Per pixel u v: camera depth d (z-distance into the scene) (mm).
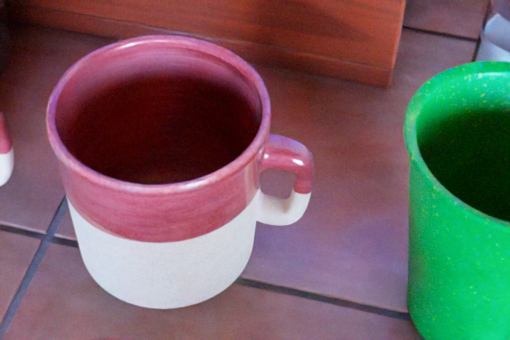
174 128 404
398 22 445
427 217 307
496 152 353
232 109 380
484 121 345
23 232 405
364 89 478
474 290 315
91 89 370
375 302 382
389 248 403
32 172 429
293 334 370
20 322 370
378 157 443
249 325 373
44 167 432
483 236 288
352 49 464
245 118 373
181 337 368
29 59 487
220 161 406
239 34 476
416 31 517
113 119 389
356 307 382
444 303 334
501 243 287
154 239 337
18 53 491
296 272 392
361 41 459
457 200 284
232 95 375
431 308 344
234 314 376
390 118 463
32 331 367
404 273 393
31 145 442
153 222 329
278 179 430
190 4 470
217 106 386
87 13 491
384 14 444
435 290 332
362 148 447
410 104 314
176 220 329
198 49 373
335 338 369
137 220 328
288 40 471
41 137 446
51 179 426
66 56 490
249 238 377
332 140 450
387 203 422
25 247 397
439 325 348
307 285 388
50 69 482
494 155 354
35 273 388
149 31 490
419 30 518
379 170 436
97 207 331
